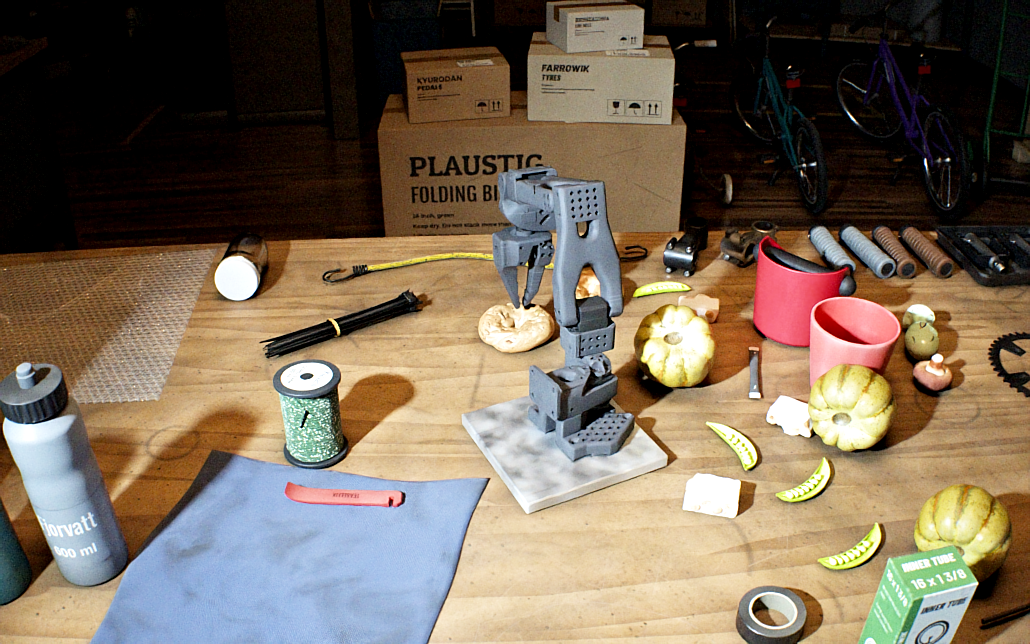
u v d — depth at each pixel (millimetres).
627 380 1053
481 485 895
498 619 747
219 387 1042
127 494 875
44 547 801
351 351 1110
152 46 6240
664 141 2614
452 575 790
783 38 6309
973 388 1026
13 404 658
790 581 776
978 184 3674
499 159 2626
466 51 2711
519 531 840
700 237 1326
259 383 1050
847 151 4223
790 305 1073
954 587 609
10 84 2787
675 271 1286
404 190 2664
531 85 2556
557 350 1110
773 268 1068
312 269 1298
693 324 996
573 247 893
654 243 1364
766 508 861
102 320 1178
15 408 659
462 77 2557
